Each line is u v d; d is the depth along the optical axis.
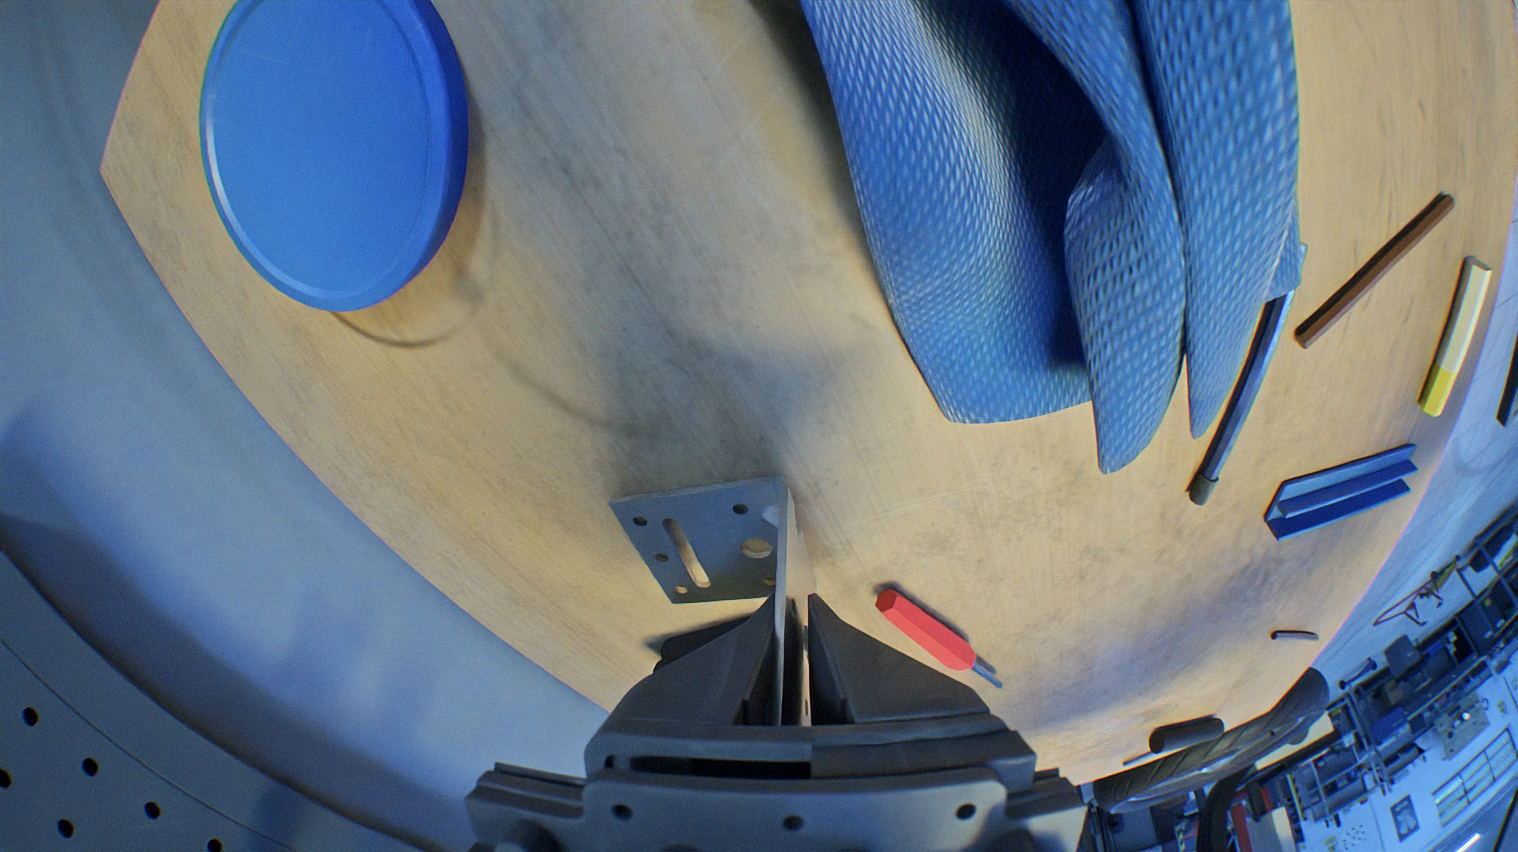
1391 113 0.057
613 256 0.119
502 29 0.085
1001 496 0.158
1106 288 0.071
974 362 0.121
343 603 0.180
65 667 0.055
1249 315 0.065
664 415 0.147
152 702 0.081
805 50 0.088
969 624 0.206
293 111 0.086
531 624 0.233
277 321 0.134
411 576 0.220
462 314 0.130
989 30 0.079
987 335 0.117
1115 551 0.173
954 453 0.148
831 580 0.190
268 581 0.151
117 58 0.085
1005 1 0.055
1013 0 0.053
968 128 0.081
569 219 0.113
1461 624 2.289
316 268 0.114
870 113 0.070
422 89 0.086
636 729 0.064
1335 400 0.119
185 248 0.115
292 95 0.083
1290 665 0.271
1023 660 0.229
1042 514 0.162
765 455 0.154
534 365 0.140
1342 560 0.179
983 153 0.084
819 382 0.137
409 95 0.087
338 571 0.184
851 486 0.159
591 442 0.156
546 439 0.156
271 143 0.090
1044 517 0.163
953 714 0.065
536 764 0.239
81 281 0.089
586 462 0.161
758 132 0.099
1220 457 0.133
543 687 0.269
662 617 0.215
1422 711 2.247
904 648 0.221
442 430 0.158
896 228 0.088
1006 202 0.093
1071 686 0.252
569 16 0.084
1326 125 0.069
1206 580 0.186
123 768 0.060
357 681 0.172
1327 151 0.073
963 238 0.091
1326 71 0.060
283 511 0.167
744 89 0.094
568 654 0.250
